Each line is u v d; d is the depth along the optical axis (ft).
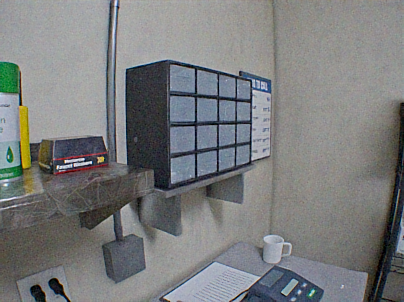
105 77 1.995
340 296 2.395
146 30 2.261
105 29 1.925
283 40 4.438
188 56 2.753
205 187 3.202
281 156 4.752
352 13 3.597
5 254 1.430
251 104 2.870
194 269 3.169
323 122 4.202
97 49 1.899
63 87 1.720
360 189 3.907
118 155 2.175
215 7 3.052
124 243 2.126
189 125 2.196
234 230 3.889
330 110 4.102
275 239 3.433
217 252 3.565
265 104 4.258
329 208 4.270
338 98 3.991
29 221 0.866
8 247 1.448
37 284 1.586
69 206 1.008
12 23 1.349
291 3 4.217
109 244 2.088
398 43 3.242
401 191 2.544
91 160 1.374
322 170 4.299
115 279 2.024
